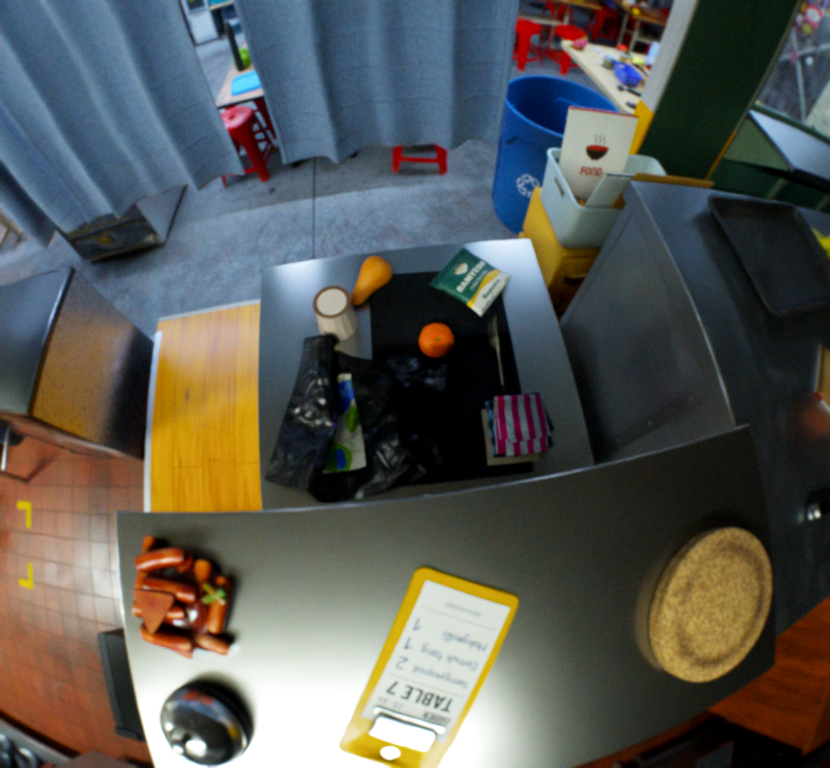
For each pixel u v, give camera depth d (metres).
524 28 2.611
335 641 0.282
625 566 0.291
